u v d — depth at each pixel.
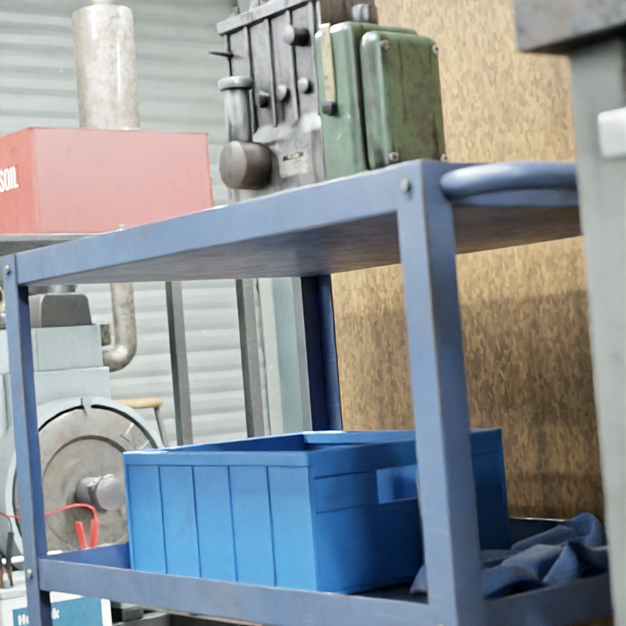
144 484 1.651
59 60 5.158
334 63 1.514
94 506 3.303
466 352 1.830
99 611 3.034
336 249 1.509
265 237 1.302
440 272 1.139
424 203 1.134
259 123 1.645
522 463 1.763
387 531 1.469
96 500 3.271
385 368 1.950
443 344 1.136
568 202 1.238
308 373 1.941
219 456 1.530
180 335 3.555
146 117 5.362
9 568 2.942
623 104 0.819
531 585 1.299
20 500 1.675
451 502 1.129
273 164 1.611
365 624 1.212
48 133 3.073
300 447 1.822
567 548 1.325
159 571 1.634
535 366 1.740
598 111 0.833
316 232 1.292
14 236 2.986
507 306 1.772
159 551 1.632
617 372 0.830
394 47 1.488
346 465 1.444
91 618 3.022
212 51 1.661
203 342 5.416
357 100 1.499
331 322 1.941
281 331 5.706
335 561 1.427
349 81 1.499
